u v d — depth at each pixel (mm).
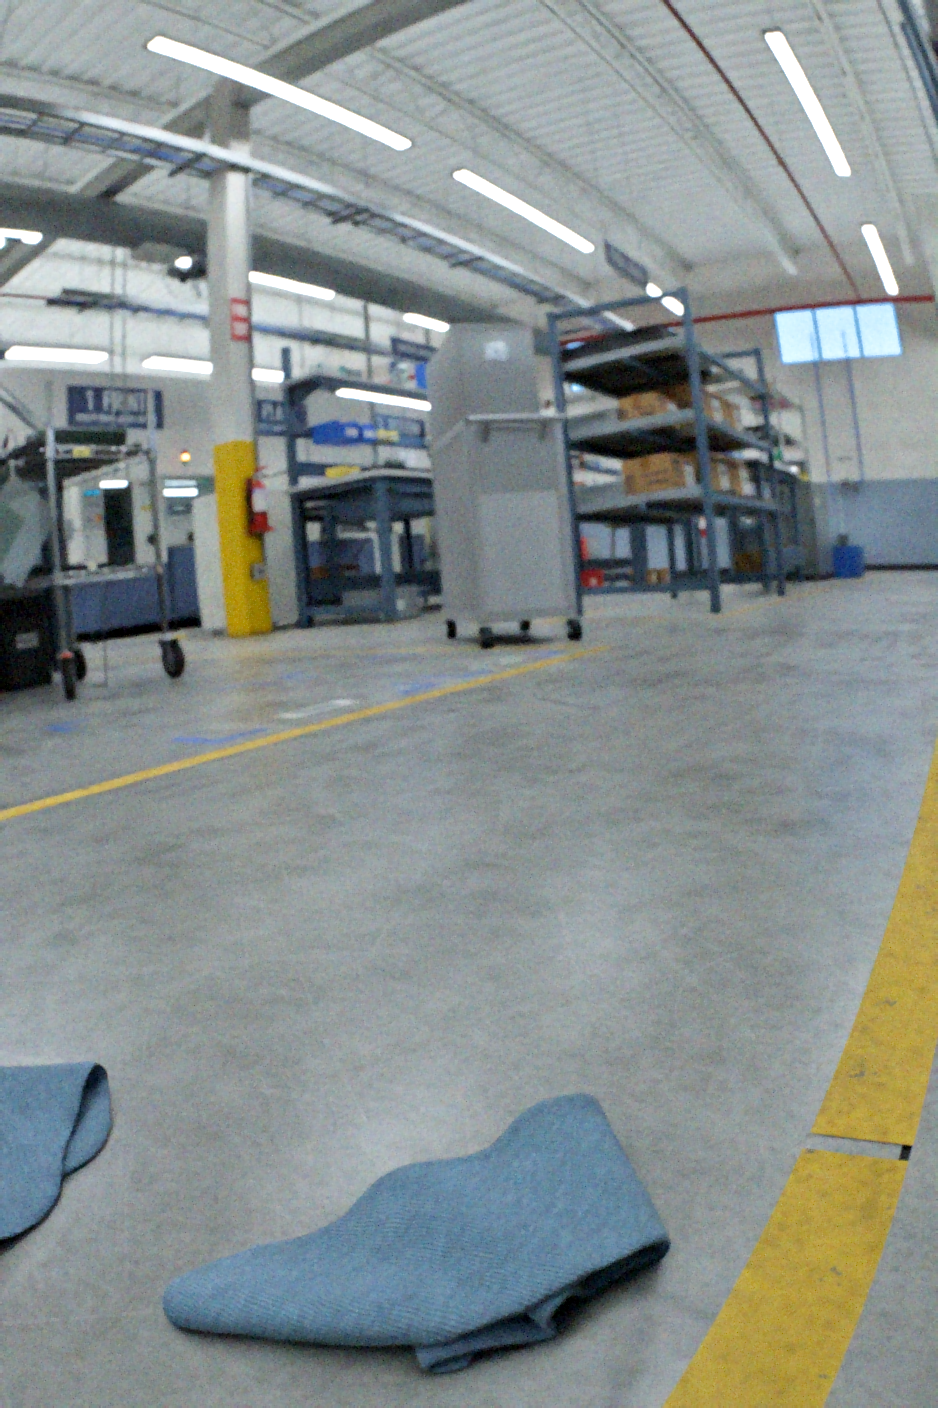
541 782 1003
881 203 7733
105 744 1521
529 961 539
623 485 3923
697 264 10527
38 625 2989
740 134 6530
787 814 786
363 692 1944
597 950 545
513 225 9058
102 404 7397
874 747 1009
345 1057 434
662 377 4066
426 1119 372
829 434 10141
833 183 7376
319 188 5098
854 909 551
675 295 3497
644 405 3809
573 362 3886
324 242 9116
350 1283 242
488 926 602
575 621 2779
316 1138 359
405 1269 245
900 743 1014
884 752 978
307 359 14692
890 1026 393
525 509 2724
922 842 656
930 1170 274
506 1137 329
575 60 5257
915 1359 179
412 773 1104
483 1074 410
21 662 2932
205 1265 261
